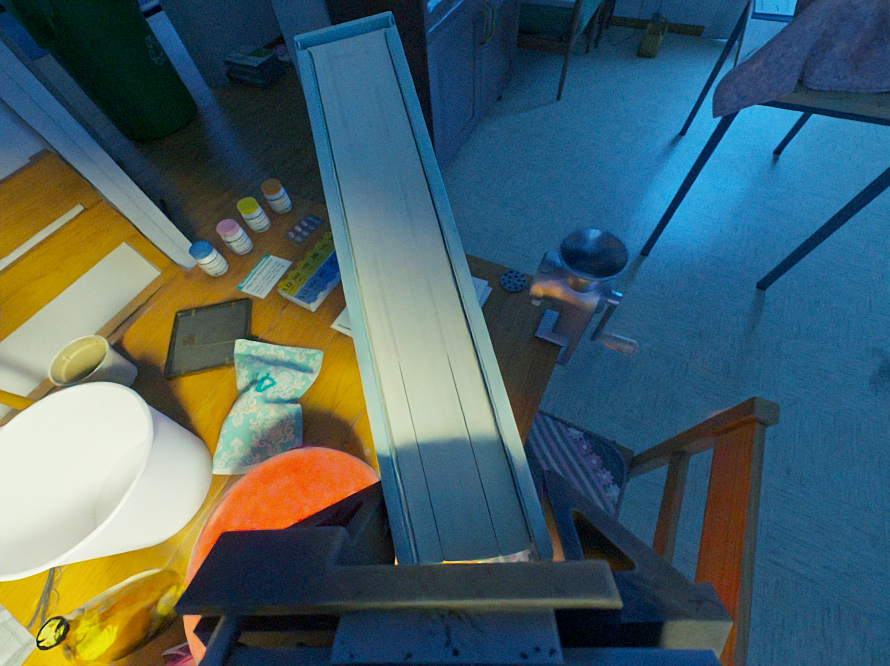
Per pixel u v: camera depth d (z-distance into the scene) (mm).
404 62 137
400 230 130
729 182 1897
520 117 2306
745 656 364
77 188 939
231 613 73
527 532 113
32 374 1042
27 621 502
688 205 1834
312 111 136
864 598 1035
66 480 531
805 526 1128
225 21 2602
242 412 567
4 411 1018
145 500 445
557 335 658
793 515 1144
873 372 1354
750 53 1128
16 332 978
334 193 129
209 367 669
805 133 2052
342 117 138
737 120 2150
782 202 1804
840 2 905
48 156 876
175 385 668
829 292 1534
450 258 124
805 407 1306
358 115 138
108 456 579
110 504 560
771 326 1472
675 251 1694
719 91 1081
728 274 1611
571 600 64
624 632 83
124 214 1089
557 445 825
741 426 503
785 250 1657
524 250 1755
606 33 2780
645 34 2471
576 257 533
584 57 2624
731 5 2463
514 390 622
